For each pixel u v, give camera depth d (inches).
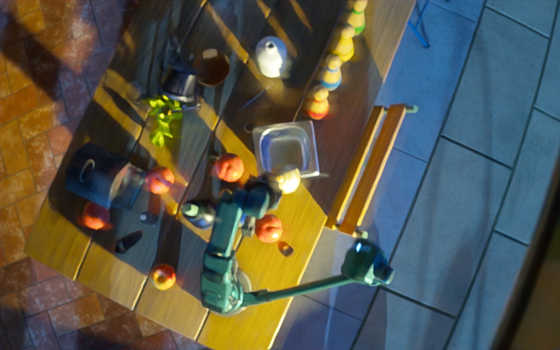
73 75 93.24
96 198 50.81
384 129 57.87
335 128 59.28
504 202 86.82
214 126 59.95
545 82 89.35
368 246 39.62
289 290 49.26
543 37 90.60
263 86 60.30
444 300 84.98
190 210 49.10
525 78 89.66
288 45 60.87
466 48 90.78
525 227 86.02
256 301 53.58
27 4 95.98
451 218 86.80
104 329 86.69
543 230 17.74
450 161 88.12
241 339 56.53
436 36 91.30
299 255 57.53
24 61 94.16
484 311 84.40
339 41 54.87
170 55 61.33
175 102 55.06
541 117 88.61
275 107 59.90
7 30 95.37
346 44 54.73
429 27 91.59
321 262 86.76
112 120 60.54
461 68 90.34
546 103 88.81
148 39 61.75
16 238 89.51
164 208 58.86
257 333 56.55
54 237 58.94
